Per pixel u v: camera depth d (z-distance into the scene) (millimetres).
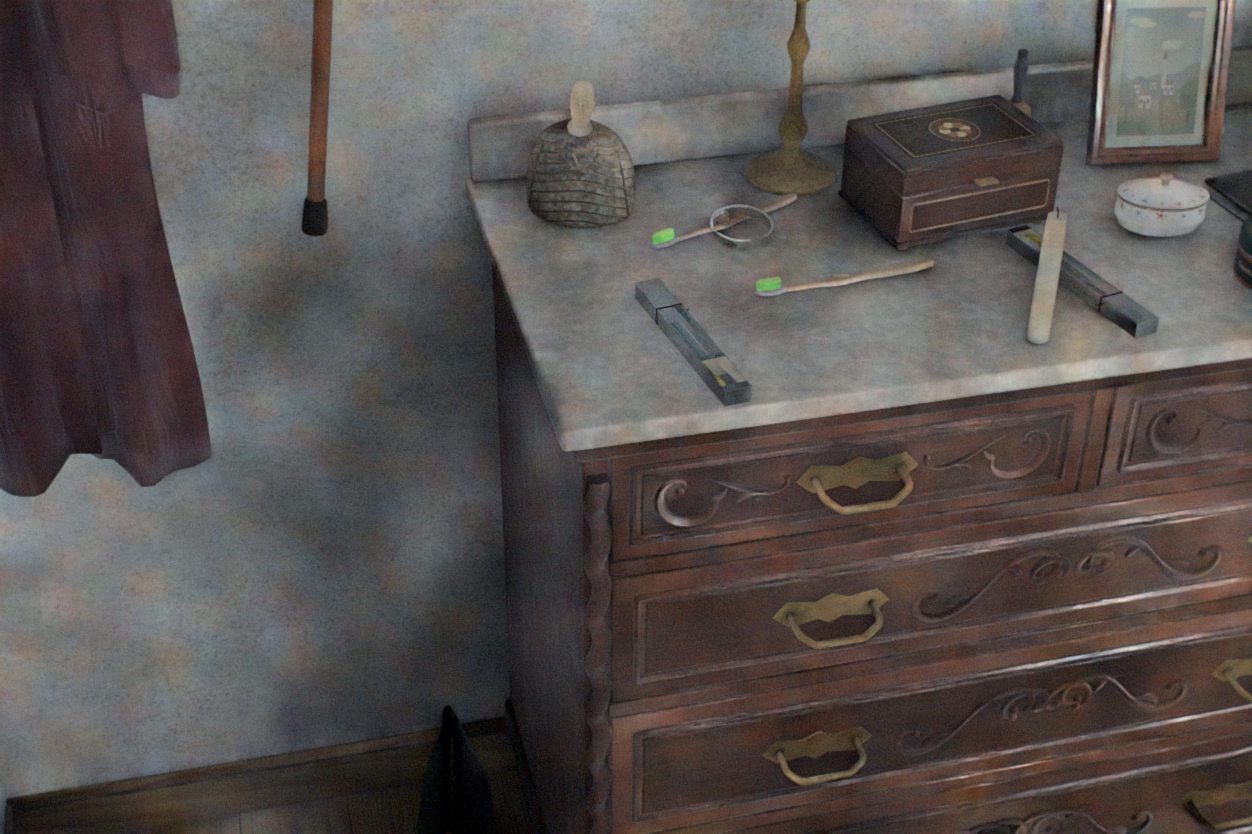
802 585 1699
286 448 2056
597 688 1696
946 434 1636
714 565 1661
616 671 1706
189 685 2220
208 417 2006
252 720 2279
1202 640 1895
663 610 1672
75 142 1653
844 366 1585
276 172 1857
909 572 1724
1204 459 1736
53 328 1783
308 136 1843
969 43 1975
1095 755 1962
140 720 2233
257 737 2297
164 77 1677
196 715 2251
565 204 1782
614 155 1769
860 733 1837
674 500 1599
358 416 2055
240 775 2312
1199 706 1954
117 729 2232
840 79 1960
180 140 1811
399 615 2240
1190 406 1692
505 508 2119
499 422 2069
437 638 2277
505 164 1871
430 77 1840
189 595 2141
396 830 2330
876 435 1615
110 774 2271
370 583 2199
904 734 1853
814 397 1544
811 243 1774
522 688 2190
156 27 1652
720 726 1783
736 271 1726
